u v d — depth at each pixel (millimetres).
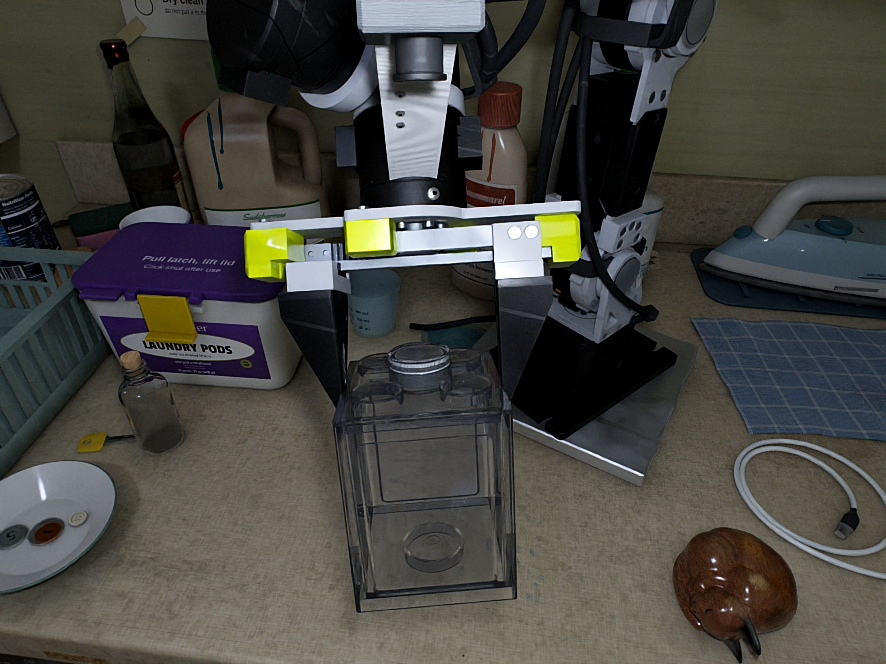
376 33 167
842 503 498
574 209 282
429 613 419
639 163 445
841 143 760
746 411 581
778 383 616
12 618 412
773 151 776
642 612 422
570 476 517
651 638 407
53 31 794
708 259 770
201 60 794
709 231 834
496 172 636
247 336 547
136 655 405
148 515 480
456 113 284
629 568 449
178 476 512
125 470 516
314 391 599
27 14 785
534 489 506
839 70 710
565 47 335
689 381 618
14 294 650
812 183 686
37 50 812
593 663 394
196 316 536
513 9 713
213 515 481
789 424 569
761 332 685
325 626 411
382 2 162
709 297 743
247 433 552
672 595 432
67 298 554
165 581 436
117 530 469
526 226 279
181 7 753
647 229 708
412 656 396
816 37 693
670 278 778
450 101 281
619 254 491
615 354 569
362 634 407
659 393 580
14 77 839
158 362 580
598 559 454
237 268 546
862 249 697
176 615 416
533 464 527
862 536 473
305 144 710
